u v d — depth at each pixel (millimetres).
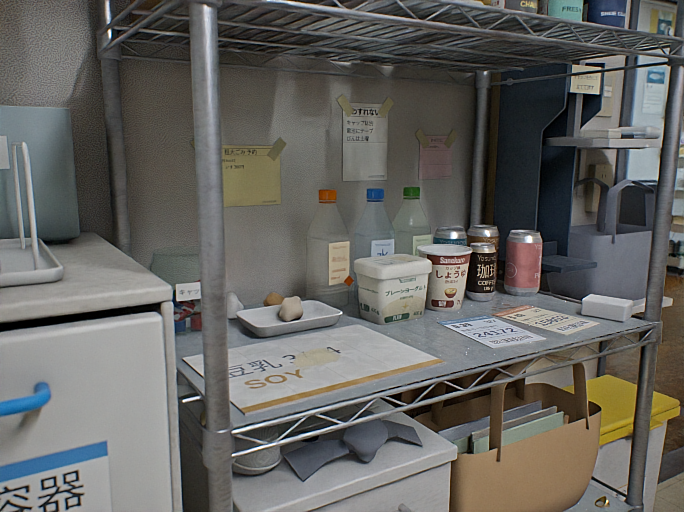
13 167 719
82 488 538
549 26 811
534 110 1200
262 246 1093
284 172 1092
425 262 973
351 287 1211
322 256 1163
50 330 508
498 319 1005
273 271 1113
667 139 933
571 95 1179
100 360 529
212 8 528
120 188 907
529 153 1220
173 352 579
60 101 885
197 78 535
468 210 1345
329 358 793
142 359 548
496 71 1245
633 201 3531
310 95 1095
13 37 843
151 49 939
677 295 4496
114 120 888
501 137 1280
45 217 777
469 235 1216
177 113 975
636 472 1033
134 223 968
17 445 505
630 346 948
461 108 1287
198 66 533
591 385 1573
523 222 1250
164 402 566
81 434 531
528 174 1227
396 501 782
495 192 1309
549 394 1139
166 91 961
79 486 537
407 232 1264
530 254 1121
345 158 1153
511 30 884
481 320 980
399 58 1032
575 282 1382
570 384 1645
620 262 1372
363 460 762
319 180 1133
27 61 856
